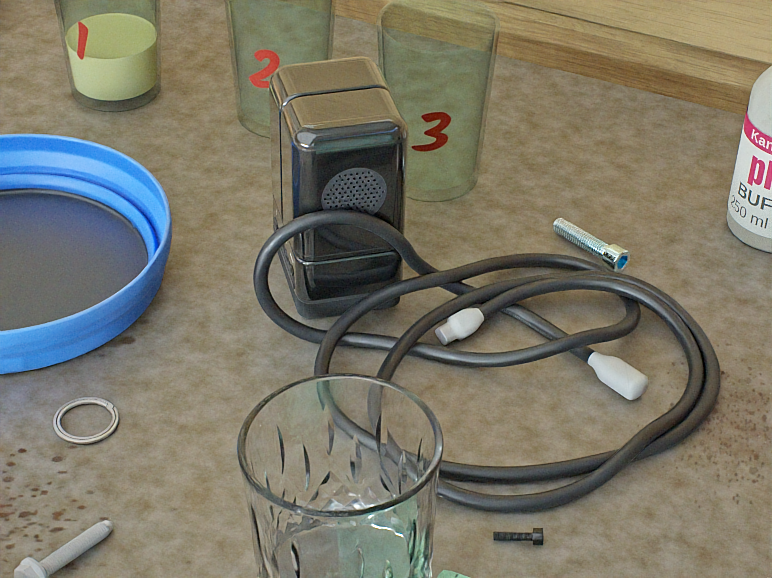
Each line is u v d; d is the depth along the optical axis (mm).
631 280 847
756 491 749
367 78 805
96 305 790
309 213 788
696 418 775
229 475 749
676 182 947
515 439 772
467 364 808
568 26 1078
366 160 780
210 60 1044
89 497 736
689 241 901
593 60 1085
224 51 1054
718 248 897
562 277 845
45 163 916
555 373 811
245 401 789
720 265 885
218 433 771
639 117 1002
